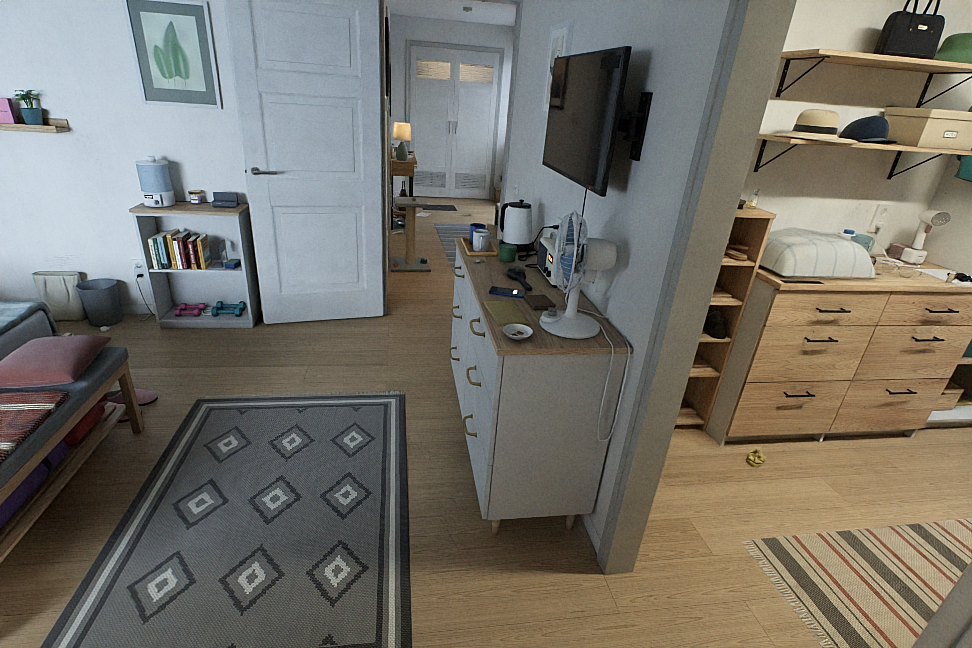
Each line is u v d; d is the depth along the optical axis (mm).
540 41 2696
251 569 1774
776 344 2355
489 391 1736
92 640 1519
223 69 2992
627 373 1687
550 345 1609
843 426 2661
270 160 3094
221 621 1599
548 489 1869
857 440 2755
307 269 3444
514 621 1673
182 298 3522
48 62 2853
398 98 7299
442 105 7420
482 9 5848
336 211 3348
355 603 1686
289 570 1781
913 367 2552
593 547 1972
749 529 2114
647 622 1703
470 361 2180
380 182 3348
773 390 2477
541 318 1750
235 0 2704
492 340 1638
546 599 1755
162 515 1960
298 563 1809
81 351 2023
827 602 1816
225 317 3432
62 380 1891
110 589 1670
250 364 3031
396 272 4691
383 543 1913
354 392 2832
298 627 1599
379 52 3047
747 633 1692
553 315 1727
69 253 3305
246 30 2774
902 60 2068
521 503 1879
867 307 2341
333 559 1834
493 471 1791
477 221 6737
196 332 3351
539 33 2715
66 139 3026
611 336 1703
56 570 1725
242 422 2515
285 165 3127
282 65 2905
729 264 2311
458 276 2375
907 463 2599
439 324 3728
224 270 3261
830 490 2370
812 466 2523
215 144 3158
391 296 4154
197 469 2198
